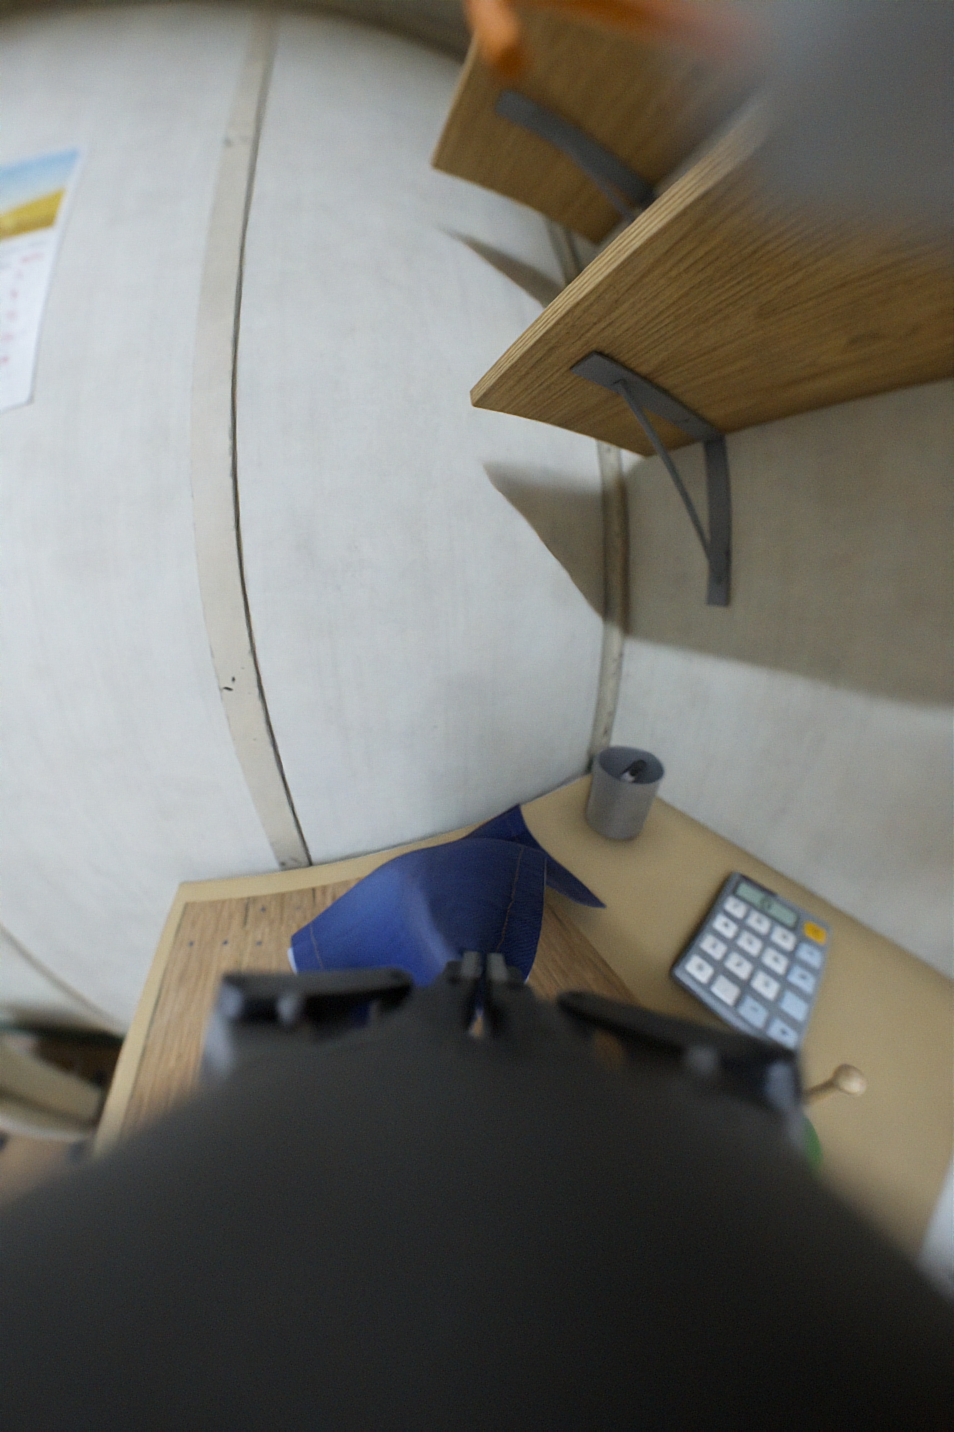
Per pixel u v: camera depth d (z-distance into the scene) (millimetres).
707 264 51
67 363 142
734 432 176
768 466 158
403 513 273
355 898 232
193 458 203
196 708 251
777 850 164
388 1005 55
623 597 351
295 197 151
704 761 259
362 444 249
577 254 230
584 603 362
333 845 325
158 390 181
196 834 272
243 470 224
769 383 102
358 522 263
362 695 298
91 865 235
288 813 292
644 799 247
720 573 226
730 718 231
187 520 219
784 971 78
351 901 229
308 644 272
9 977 193
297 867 309
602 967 146
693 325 85
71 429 162
